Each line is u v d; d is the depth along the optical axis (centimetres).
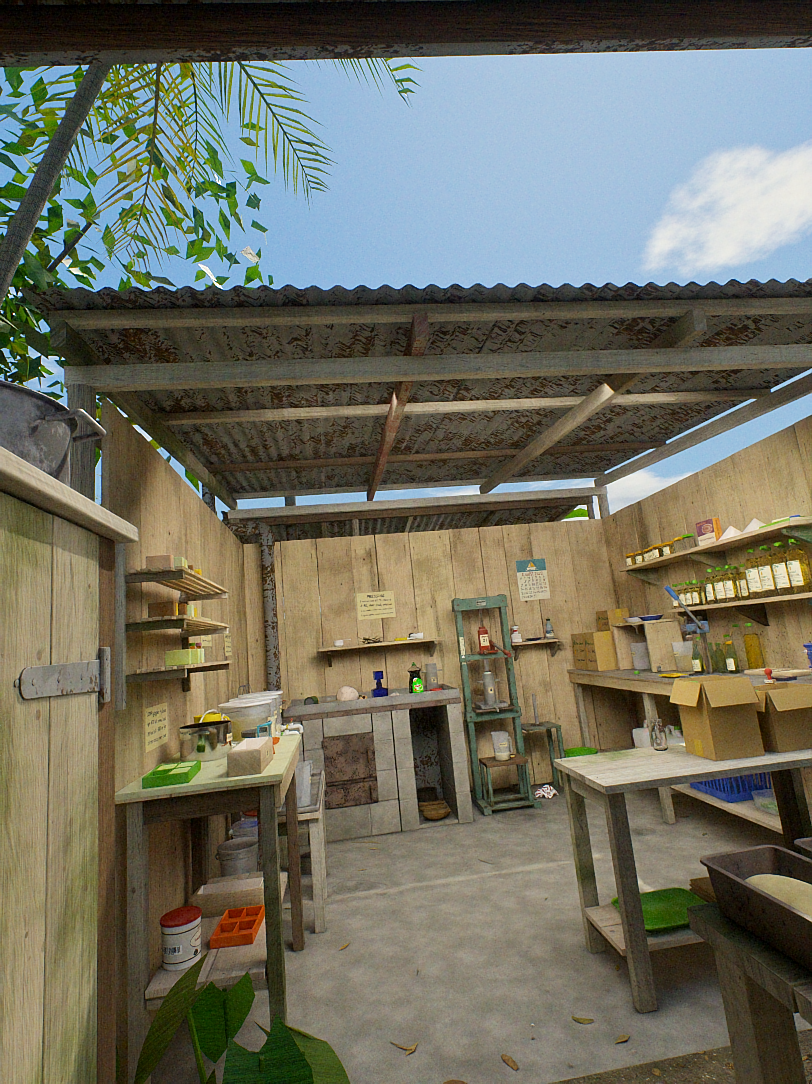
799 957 67.0
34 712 50.8
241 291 185.8
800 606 303.2
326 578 477.3
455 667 475.4
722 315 234.5
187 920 182.1
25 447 57.4
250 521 462.6
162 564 201.3
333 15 99.8
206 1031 135.4
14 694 48.0
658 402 320.3
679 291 210.8
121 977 174.6
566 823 370.2
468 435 377.4
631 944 188.5
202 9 96.3
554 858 315.9
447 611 483.8
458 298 200.5
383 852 350.3
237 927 198.0
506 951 228.4
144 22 95.2
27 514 52.1
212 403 278.0
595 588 503.3
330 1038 187.3
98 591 66.4
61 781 54.7
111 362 225.7
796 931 66.8
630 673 391.2
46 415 59.5
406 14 101.7
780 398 313.1
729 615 358.4
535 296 205.4
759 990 75.0
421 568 488.4
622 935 201.1
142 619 189.4
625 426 384.6
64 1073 51.5
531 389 299.8
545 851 327.1
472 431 368.9
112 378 194.9
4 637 47.2
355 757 389.9
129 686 198.4
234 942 190.5
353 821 383.0
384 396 293.5
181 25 96.4
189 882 253.0
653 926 204.5
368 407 296.1
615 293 205.0
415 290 193.1
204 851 250.6
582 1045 173.2
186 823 254.7
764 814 287.7
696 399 321.3
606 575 506.8
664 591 427.4
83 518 61.3
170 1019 122.7
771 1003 74.8
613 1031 177.9
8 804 46.0
